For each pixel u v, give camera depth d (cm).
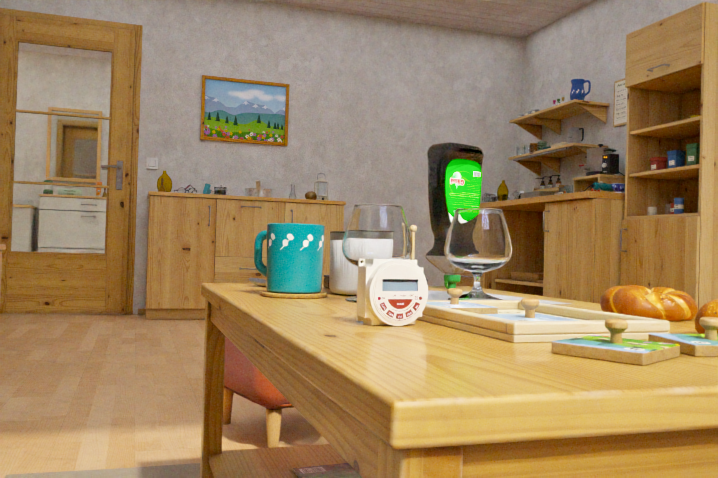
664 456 38.4
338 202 500.6
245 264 480.4
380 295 62.2
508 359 45.3
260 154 527.4
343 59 548.3
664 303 75.5
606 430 35.6
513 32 585.3
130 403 221.5
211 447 121.4
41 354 311.3
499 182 591.4
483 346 51.3
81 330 399.3
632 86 404.0
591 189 428.6
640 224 390.9
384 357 44.6
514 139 596.1
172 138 507.2
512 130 595.6
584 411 35.1
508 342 54.0
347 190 548.9
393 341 52.6
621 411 35.9
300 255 94.0
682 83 393.3
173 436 185.0
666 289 81.3
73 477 148.8
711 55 354.4
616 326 48.0
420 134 568.7
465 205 128.4
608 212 406.6
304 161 538.1
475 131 584.5
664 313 75.4
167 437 183.8
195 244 469.9
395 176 561.7
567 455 36.5
